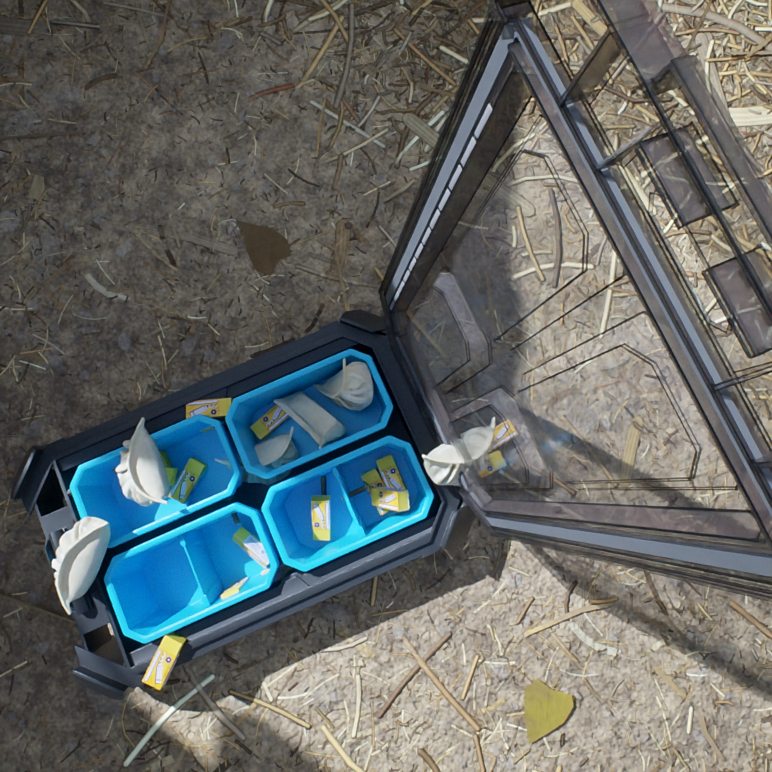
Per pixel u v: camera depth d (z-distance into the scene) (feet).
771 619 1.802
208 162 1.996
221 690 1.790
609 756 1.759
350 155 1.994
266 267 1.942
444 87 2.022
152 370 1.911
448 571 1.827
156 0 2.071
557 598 1.814
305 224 1.966
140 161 1.998
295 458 1.788
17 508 1.861
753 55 2.027
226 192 1.982
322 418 1.666
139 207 1.978
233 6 2.066
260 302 1.935
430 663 1.794
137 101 2.025
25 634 1.815
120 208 1.978
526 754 1.761
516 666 1.791
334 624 1.810
